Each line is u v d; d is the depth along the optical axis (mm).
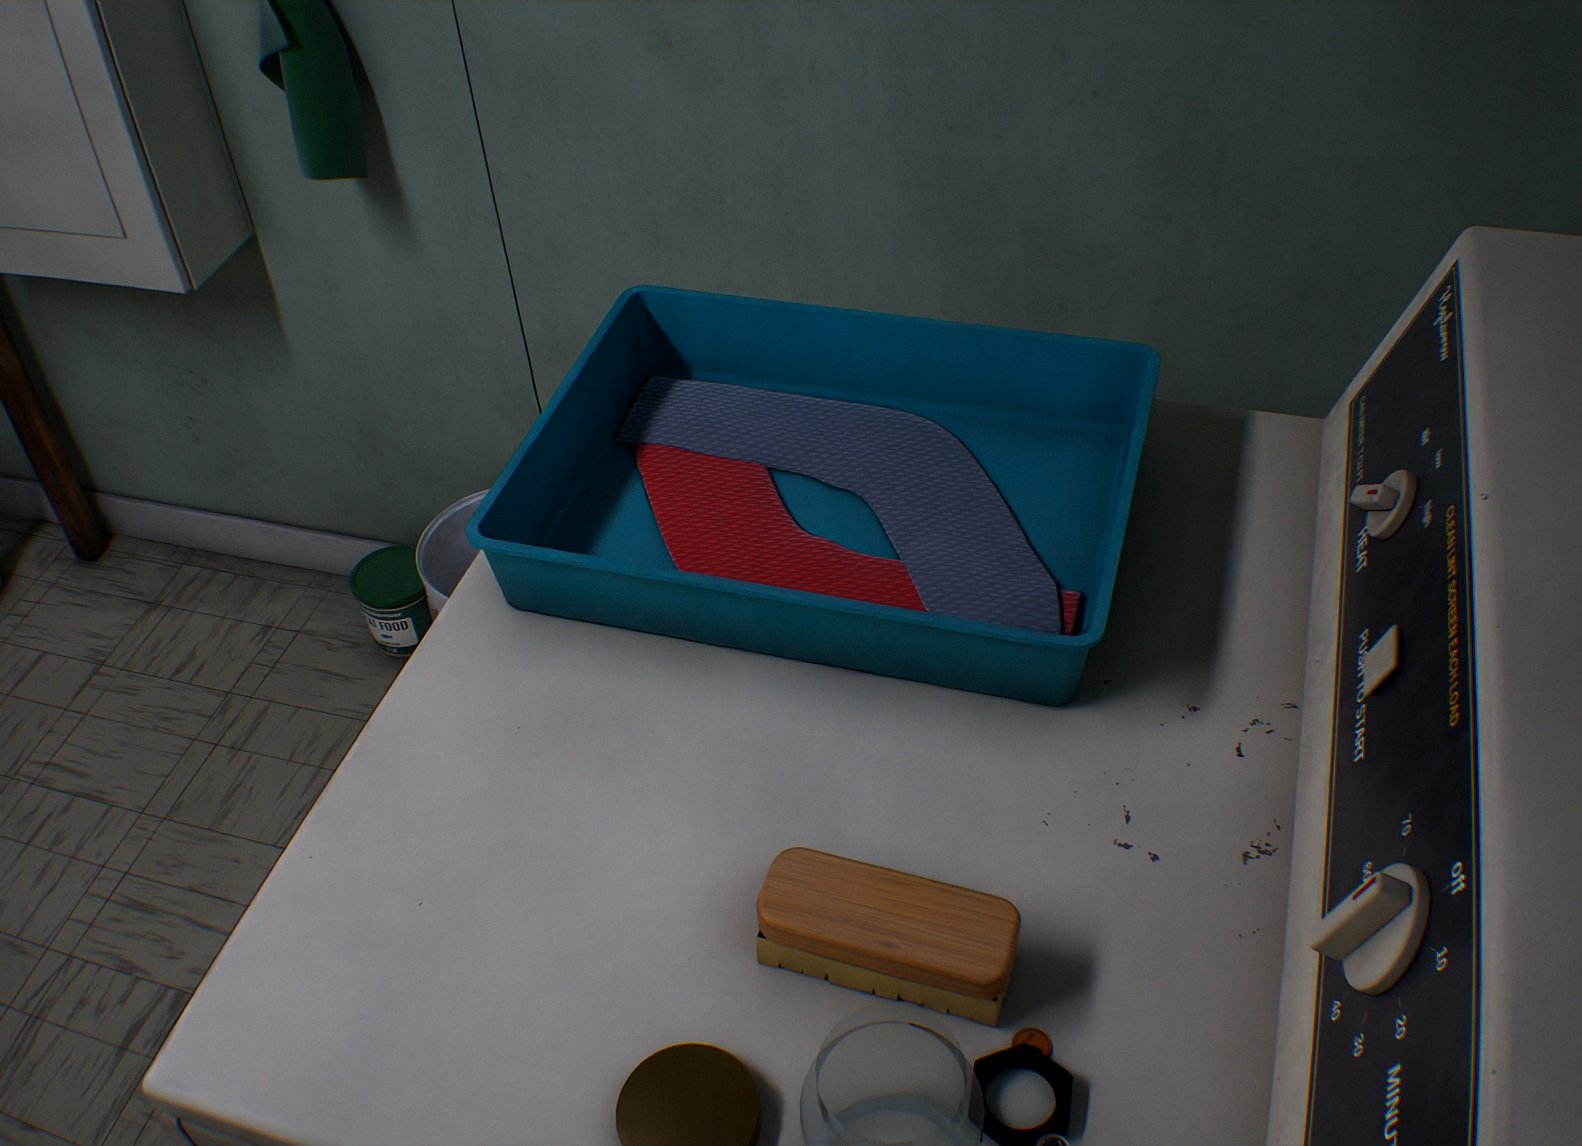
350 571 2355
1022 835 827
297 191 1877
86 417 2309
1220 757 859
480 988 776
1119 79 1474
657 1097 713
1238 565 972
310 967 791
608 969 780
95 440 2341
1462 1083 551
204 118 1805
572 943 793
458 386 2027
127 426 2294
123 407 2266
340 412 2131
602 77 1641
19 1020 1806
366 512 2266
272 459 2245
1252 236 1546
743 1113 705
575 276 1840
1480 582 722
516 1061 745
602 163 1717
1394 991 634
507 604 984
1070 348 1047
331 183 1852
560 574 932
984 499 1022
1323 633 899
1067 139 1533
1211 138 1487
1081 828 828
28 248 1858
